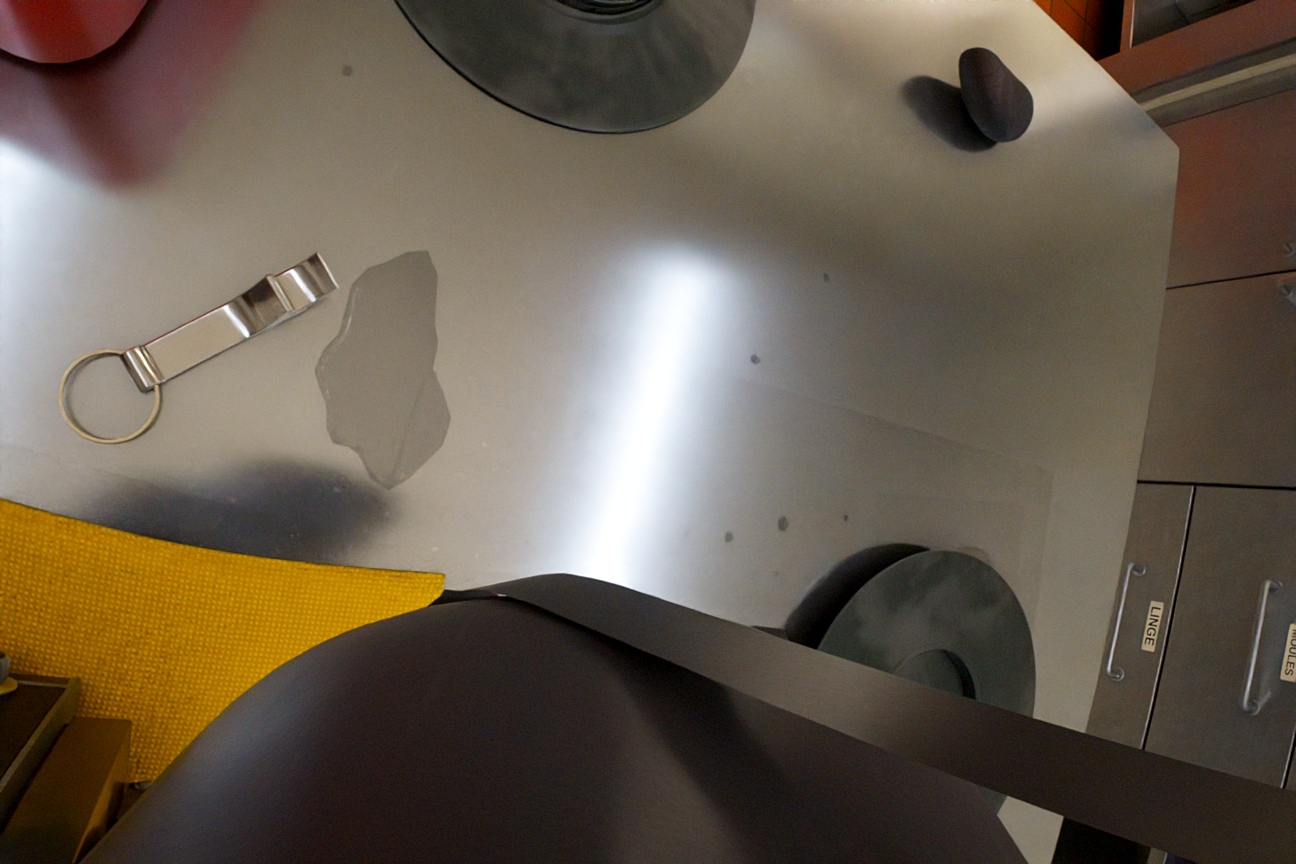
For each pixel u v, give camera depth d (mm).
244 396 202
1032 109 332
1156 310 411
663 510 263
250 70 201
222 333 197
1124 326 395
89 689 183
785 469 287
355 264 216
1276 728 1034
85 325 184
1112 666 1304
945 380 327
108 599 186
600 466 252
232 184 200
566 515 246
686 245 266
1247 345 1249
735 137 276
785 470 287
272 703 50
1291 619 1066
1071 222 372
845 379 301
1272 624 1089
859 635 288
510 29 233
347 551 215
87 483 185
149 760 190
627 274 256
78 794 128
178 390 195
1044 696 364
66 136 180
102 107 184
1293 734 1009
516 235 238
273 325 204
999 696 329
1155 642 1249
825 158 295
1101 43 1919
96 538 184
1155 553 1299
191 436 196
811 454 293
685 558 267
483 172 233
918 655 316
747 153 278
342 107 213
